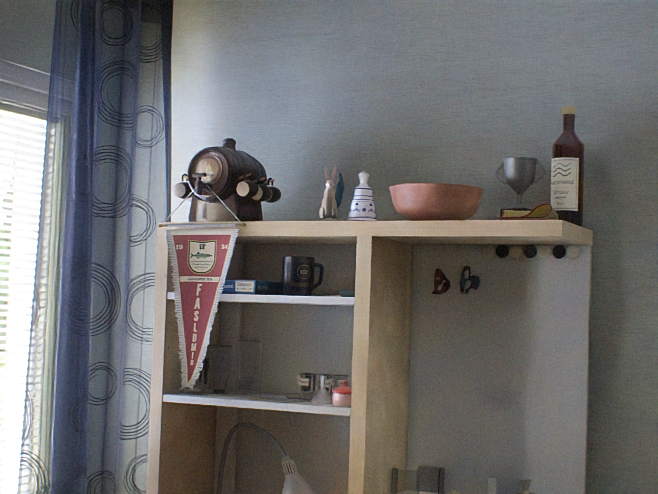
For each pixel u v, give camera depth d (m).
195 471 3.041
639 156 2.731
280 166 3.154
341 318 3.004
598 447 2.725
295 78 3.152
